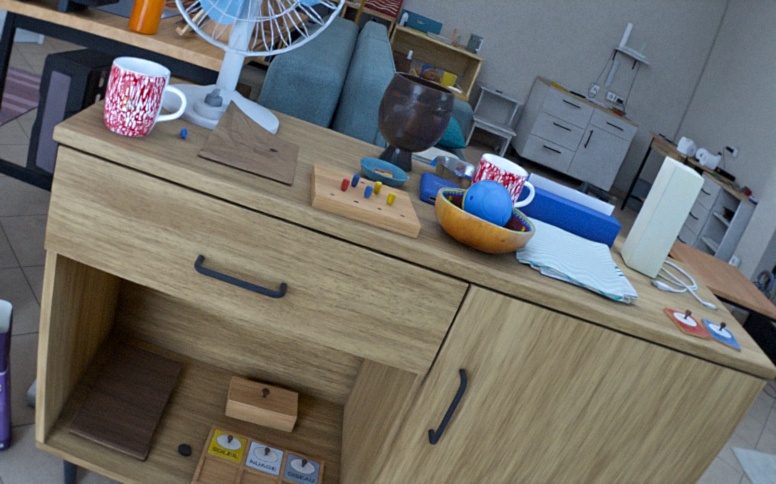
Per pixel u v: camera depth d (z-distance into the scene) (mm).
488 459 1005
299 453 1290
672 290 1119
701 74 5564
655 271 1143
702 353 936
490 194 928
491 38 5459
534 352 926
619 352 931
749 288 2789
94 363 1279
